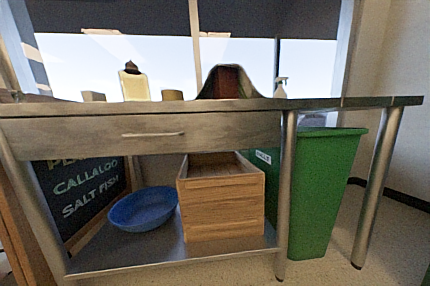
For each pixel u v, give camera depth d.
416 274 0.503
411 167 0.861
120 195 0.802
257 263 0.562
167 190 0.747
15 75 0.787
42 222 0.350
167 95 0.298
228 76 0.339
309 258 0.567
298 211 0.489
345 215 0.818
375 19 0.904
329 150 0.429
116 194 0.777
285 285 0.484
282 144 0.384
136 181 0.982
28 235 0.373
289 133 0.362
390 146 0.405
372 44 0.940
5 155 0.301
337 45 0.981
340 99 0.331
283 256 0.459
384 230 0.701
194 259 0.426
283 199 0.413
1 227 0.343
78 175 0.533
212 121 0.316
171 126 0.308
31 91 0.852
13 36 0.789
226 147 0.334
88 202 0.582
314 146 0.419
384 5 0.891
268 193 0.658
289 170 0.386
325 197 0.482
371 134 1.050
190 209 0.435
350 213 0.834
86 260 0.434
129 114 0.316
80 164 0.542
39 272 0.399
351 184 1.192
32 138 0.284
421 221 0.752
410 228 0.708
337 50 1.019
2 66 0.768
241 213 0.476
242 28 2.344
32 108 0.267
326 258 0.572
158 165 0.972
